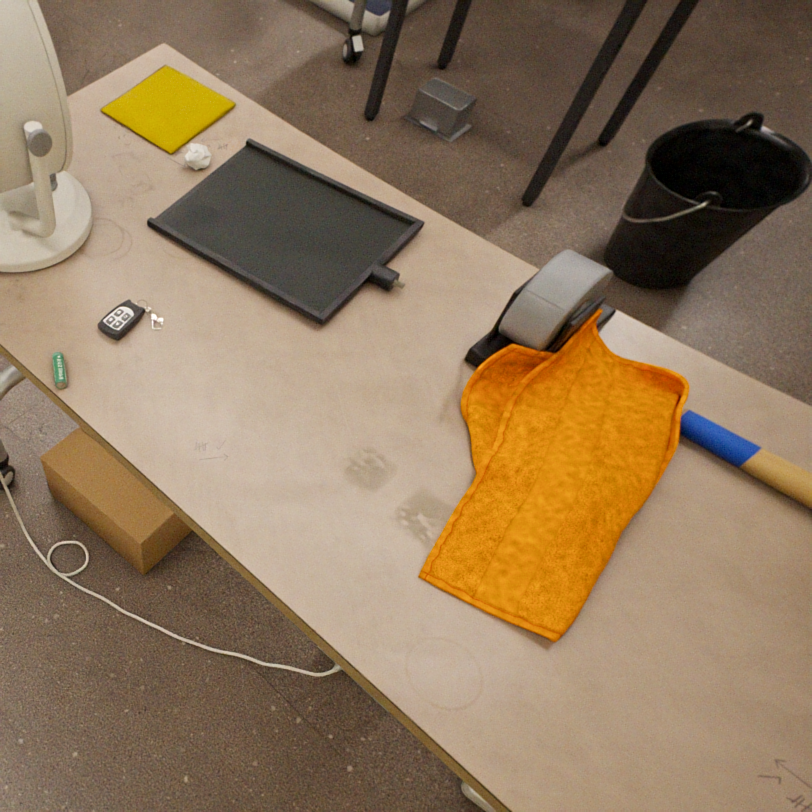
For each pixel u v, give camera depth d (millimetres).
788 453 853
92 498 1465
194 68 1233
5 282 993
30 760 1366
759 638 747
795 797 678
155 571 1556
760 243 2035
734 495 826
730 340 1875
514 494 797
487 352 902
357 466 845
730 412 881
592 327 888
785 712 713
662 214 1798
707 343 1872
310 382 908
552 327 815
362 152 2263
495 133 2292
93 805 1328
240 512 813
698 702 715
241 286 992
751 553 792
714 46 2454
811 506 808
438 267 1007
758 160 1863
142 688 1430
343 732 1392
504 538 773
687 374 910
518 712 706
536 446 820
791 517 813
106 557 1573
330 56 2498
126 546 1494
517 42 2508
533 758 686
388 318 961
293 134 1151
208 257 1005
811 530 806
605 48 1791
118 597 1526
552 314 811
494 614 750
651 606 761
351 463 847
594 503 769
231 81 2440
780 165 1827
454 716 703
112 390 901
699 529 805
